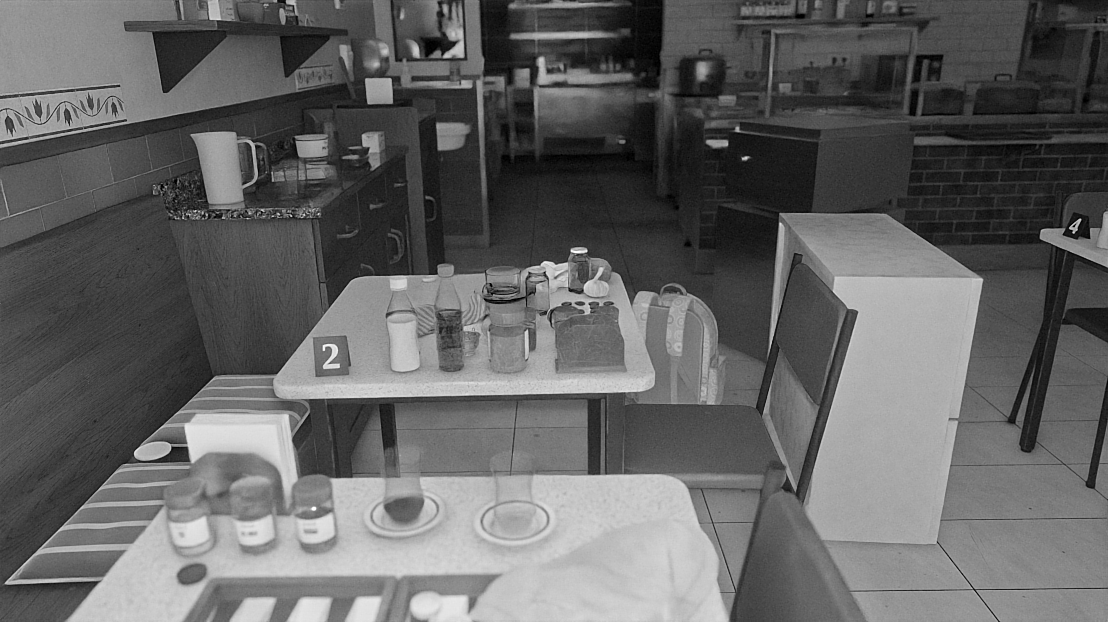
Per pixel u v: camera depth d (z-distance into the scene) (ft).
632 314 5.659
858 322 6.394
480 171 17.008
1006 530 7.200
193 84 7.865
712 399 9.438
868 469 6.827
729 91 21.896
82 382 5.486
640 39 30.733
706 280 14.883
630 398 9.997
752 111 14.585
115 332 5.937
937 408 6.577
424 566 2.957
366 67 14.118
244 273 7.248
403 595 2.664
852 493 6.920
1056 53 30.873
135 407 6.091
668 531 2.980
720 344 11.727
